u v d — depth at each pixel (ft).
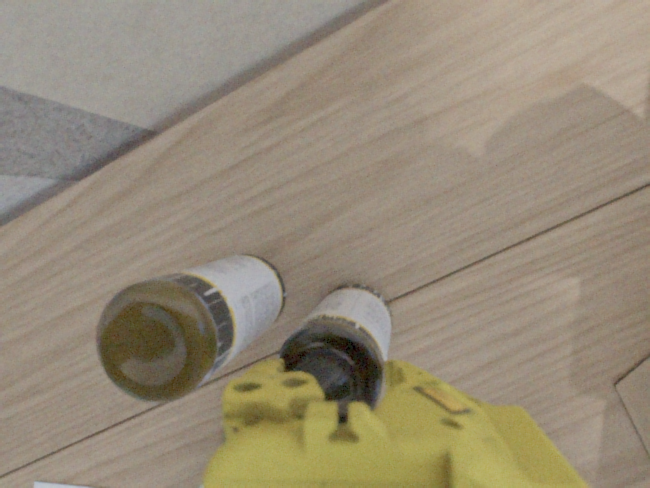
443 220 0.860
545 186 0.826
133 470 1.013
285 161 0.904
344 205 0.890
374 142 0.872
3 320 1.042
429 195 0.861
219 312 0.539
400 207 0.872
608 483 0.845
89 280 0.997
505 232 0.843
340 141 0.882
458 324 0.870
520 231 0.839
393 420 0.274
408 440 0.254
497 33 0.821
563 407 0.848
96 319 1.001
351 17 0.929
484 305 0.859
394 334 0.892
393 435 0.257
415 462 0.249
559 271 0.832
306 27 0.881
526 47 0.814
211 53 0.810
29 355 1.037
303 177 0.900
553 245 0.831
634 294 0.814
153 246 0.965
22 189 0.982
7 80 0.628
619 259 0.814
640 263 0.808
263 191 0.916
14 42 0.567
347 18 0.925
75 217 0.991
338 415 0.346
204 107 1.015
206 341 0.500
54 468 1.047
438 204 0.860
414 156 0.861
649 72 0.784
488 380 0.868
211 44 0.782
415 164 0.862
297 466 0.252
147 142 0.951
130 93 0.811
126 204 0.969
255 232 0.925
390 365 0.545
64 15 0.563
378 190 0.877
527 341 0.851
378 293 0.852
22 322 1.033
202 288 0.543
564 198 0.822
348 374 0.531
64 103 0.745
